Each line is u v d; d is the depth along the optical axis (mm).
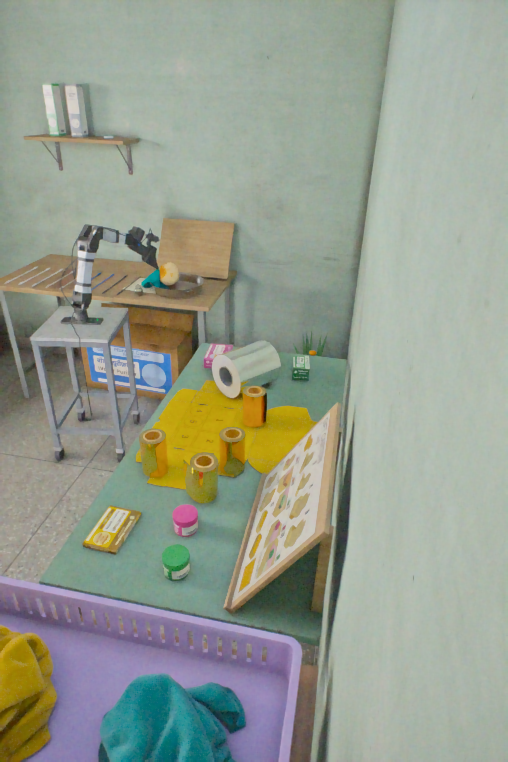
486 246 222
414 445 341
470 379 220
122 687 894
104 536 1238
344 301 3108
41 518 2308
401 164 760
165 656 945
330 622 1143
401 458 392
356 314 2245
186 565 1140
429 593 245
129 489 1403
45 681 867
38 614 988
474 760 159
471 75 309
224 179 2894
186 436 1621
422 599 258
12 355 3700
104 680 904
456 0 411
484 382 199
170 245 3019
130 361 2777
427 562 258
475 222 249
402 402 427
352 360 1977
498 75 241
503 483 163
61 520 2301
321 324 3215
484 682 158
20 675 810
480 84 279
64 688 890
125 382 3232
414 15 887
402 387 440
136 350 3083
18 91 2886
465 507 202
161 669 923
